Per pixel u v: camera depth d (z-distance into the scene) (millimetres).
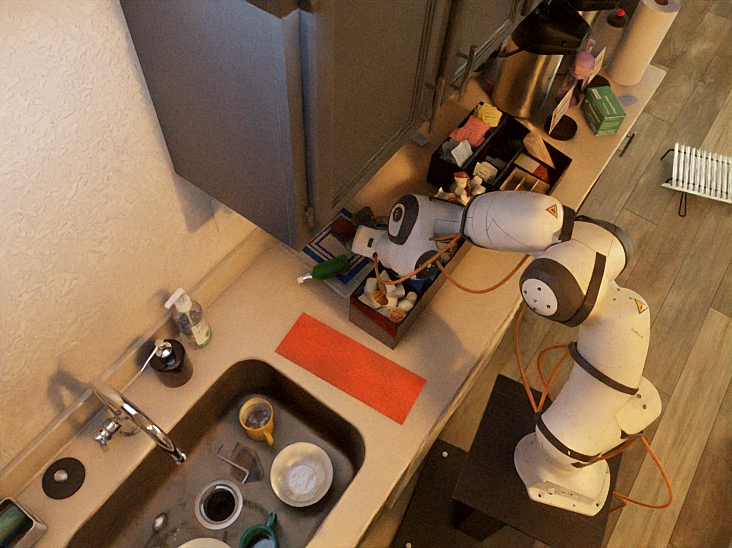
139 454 1273
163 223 1175
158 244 1198
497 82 1876
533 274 922
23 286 952
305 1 646
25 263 930
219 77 801
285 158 844
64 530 1184
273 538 1303
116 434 1293
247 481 1444
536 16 1635
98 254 1062
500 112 1740
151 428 1008
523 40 1683
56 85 809
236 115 843
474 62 1233
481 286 1552
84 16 789
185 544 1343
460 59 1177
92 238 1027
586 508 1332
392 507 2103
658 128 3253
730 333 2568
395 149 1109
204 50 778
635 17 1866
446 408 1404
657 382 2422
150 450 1285
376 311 1349
